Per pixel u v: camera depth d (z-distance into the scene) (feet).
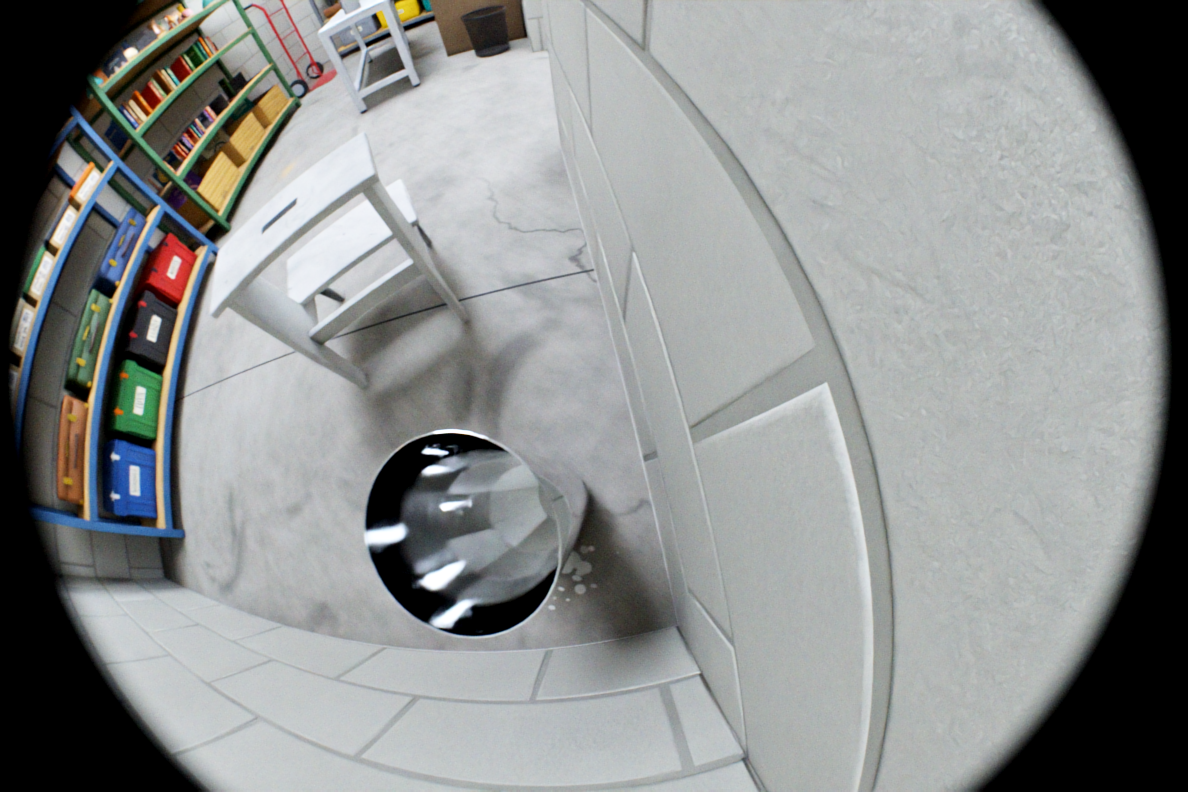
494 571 1.495
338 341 2.886
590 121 1.439
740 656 0.741
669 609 2.072
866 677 0.230
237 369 2.877
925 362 0.201
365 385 2.695
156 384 2.335
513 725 1.065
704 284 0.688
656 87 0.595
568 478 1.674
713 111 0.424
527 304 2.888
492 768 0.721
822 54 0.187
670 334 1.041
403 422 2.604
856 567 0.300
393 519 1.062
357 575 2.177
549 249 3.063
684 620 1.731
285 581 2.104
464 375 2.711
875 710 0.191
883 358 0.254
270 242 1.262
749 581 0.668
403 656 1.820
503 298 2.919
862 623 0.269
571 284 2.931
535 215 3.211
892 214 0.200
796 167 0.304
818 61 0.197
